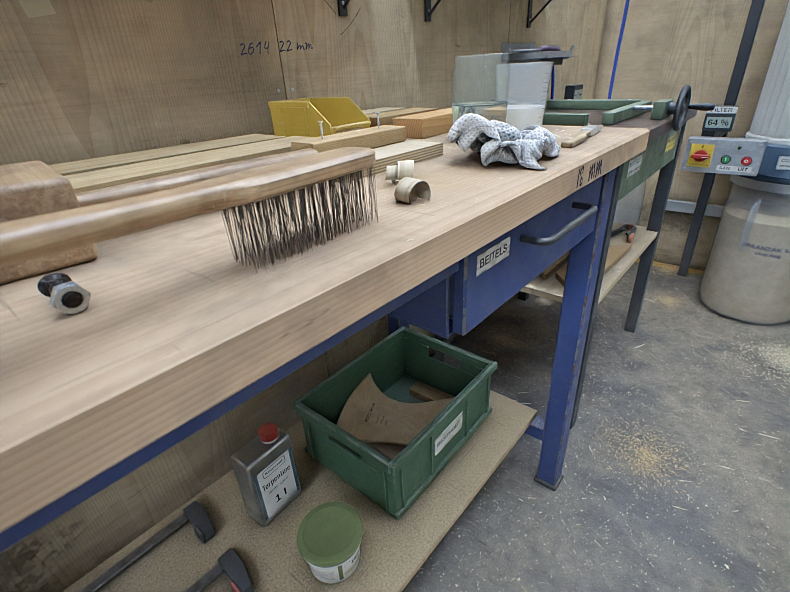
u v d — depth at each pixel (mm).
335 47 989
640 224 2377
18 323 243
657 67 2068
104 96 687
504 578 960
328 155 326
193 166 535
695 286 2119
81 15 640
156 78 735
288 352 258
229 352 227
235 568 790
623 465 1211
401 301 410
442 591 944
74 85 655
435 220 369
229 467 1080
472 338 1814
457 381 1158
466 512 1108
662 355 1646
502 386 1534
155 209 227
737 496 1110
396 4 1093
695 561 973
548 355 1682
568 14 1820
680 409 1391
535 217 587
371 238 338
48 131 646
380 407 1125
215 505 937
